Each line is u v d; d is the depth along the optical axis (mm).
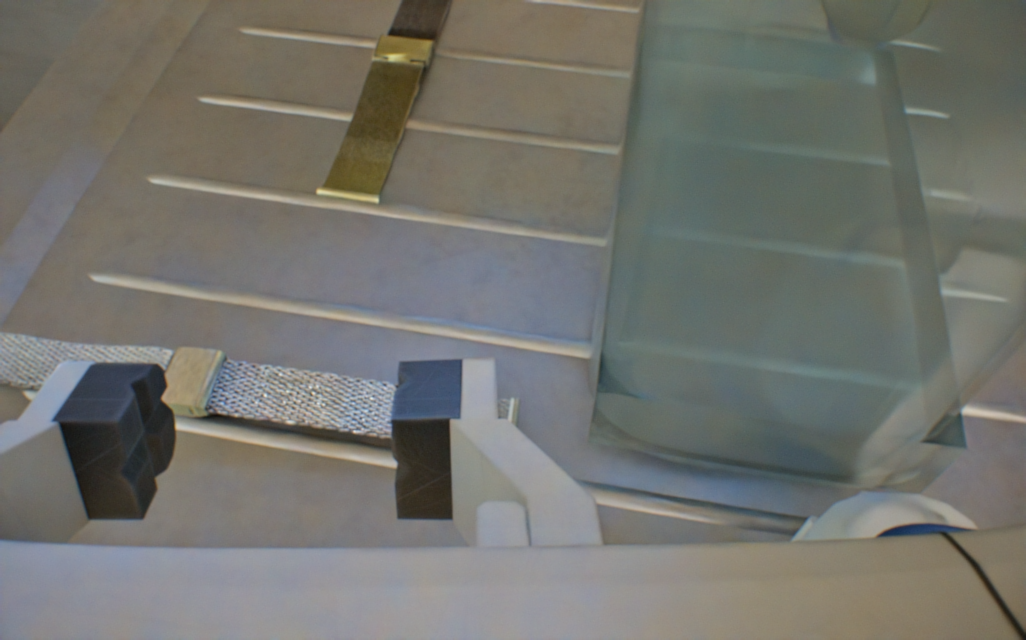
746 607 72
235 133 316
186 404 233
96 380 120
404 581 75
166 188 298
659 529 221
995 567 75
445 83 335
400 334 259
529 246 282
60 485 113
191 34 355
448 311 265
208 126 319
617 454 234
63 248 281
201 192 297
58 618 70
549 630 70
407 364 123
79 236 284
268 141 314
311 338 258
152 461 126
